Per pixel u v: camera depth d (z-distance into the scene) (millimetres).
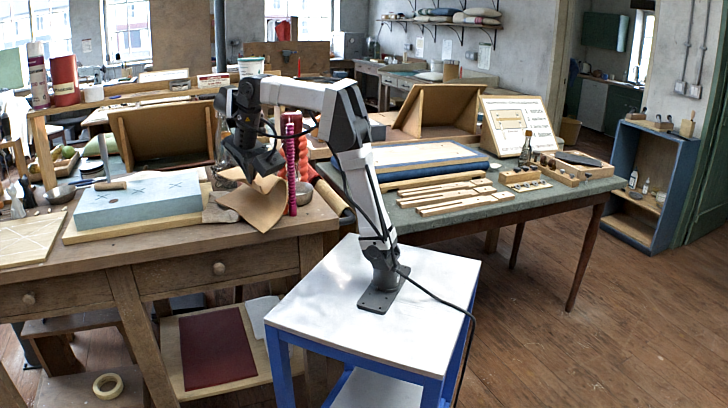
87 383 1214
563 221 3105
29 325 1143
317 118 2236
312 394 1411
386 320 867
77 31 4975
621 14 5871
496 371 1687
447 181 1559
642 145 2818
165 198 1035
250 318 1660
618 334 1869
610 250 2681
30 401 1293
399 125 2137
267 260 1126
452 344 800
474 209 1354
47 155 1216
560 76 3611
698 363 1609
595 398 1503
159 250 947
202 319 1640
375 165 1535
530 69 3803
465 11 4121
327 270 1038
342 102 792
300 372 1423
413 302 927
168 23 3151
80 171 1425
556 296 2193
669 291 2195
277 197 1096
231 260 1079
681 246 2735
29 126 3388
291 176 1078
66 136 4863
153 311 1852
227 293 2147
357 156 839
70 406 1106
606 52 6353
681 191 2453
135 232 993
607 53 6339
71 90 1133
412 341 807
